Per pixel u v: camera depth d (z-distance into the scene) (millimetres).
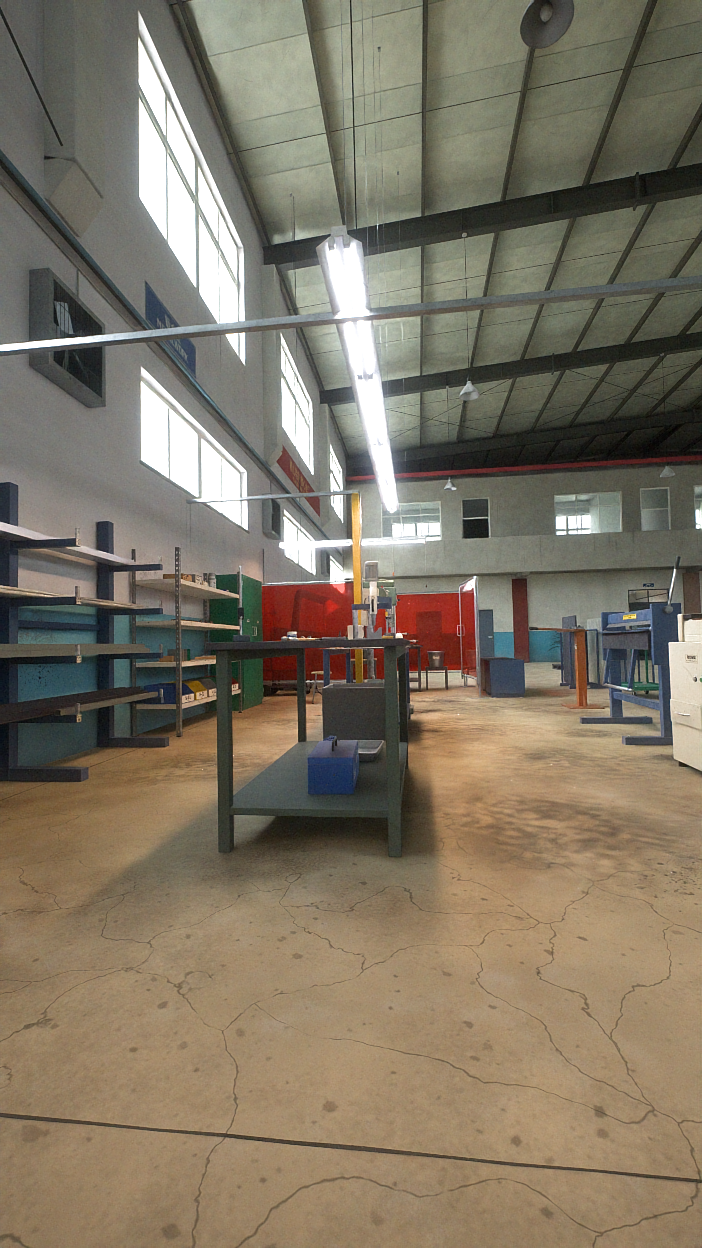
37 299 3967
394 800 2120
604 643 5334
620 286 2768
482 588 21357
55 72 4197
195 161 7445
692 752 3299
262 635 8037
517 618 21050
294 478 12641
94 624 4588
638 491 20757
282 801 2275
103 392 4619
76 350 4310
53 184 4164
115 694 4400
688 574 20329
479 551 19909
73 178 4214
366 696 3908
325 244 2469
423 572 20137
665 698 4226
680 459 20457
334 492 6388
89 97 4356
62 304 4237
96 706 3822
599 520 20934
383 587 6602
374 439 4777
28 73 3813
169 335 3074
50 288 3972
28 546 3557
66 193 4243
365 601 6511
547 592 21041
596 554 19390
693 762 3290
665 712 4222
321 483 16115
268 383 10162
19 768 3502
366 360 3445
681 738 3433
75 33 4195
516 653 21006
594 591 20824
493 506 21420
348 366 3515
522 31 4022
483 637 21371
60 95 4184
